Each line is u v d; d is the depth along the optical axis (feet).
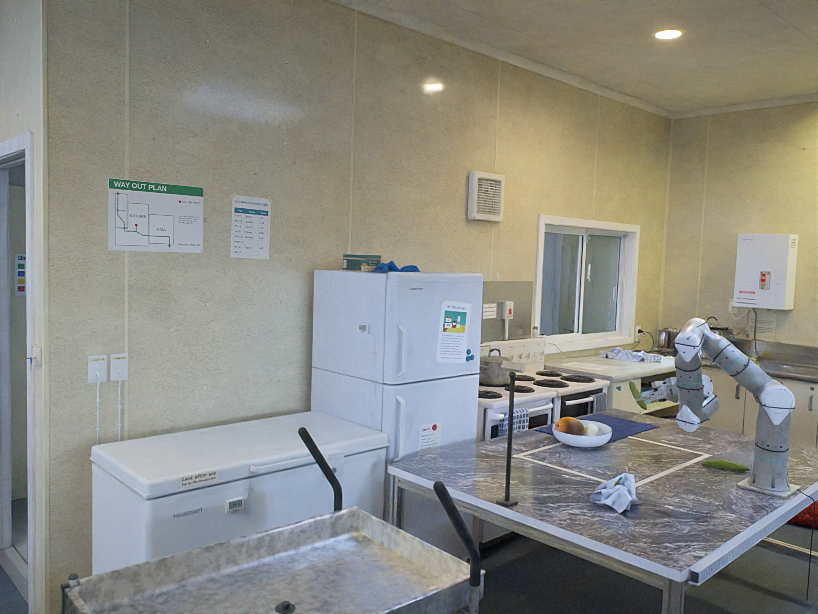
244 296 10.856
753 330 18.477
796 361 17.691
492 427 12.231
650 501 8.545
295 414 11.014
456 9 12.188
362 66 12.113
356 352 10.738
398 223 12.983
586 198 17.282
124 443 9.065
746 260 17.946
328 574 6.638
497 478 9.238
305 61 11.297
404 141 12.928
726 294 18.987
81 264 9.145
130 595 6.011
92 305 9.281
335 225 11.973
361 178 12.290
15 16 9.515
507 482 8.249
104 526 8.625
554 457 10.318
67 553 9.305
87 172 9.108
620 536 7.417
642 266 19.499
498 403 12.104
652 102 18.672
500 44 14.086
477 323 11.369
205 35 10.084
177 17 9.778
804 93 17.170
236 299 10.763
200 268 10.310
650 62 14.984
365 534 7.577
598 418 12.943
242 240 10.748
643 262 19.521
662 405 16.624
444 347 10.863
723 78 16.056
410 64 12.883
